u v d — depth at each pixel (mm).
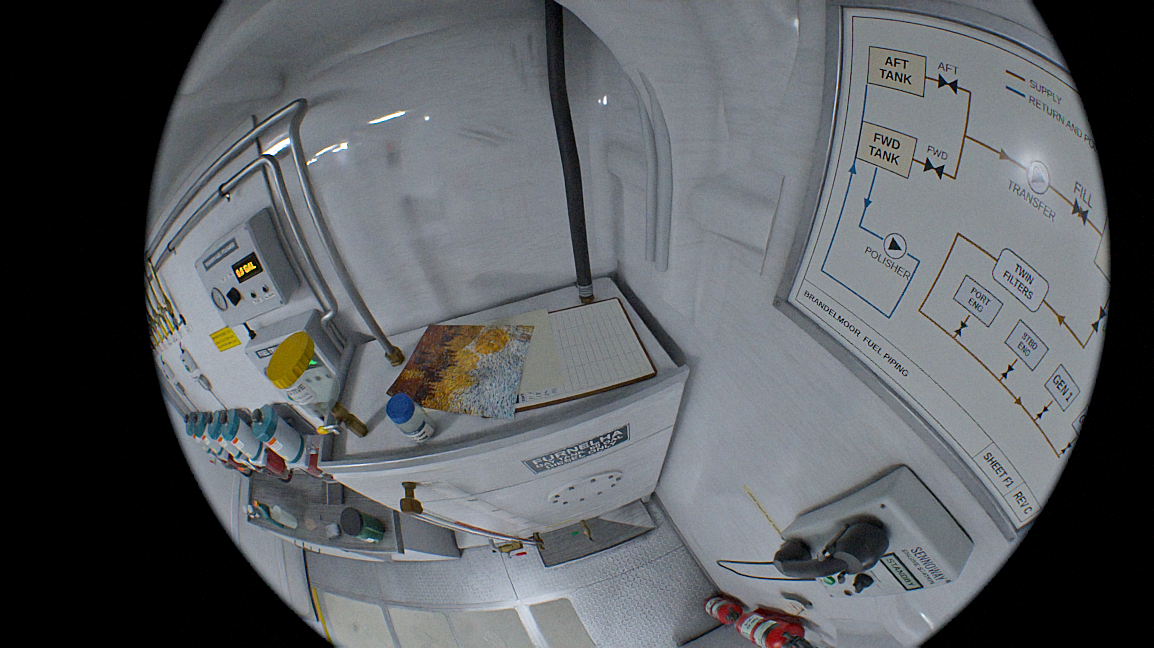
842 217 187
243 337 258
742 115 250
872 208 159
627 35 203
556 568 828
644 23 198
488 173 496
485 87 410
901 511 98
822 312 224
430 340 518
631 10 187
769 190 255
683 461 676
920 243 128
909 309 142
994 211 68
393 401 303
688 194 319
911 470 126
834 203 190
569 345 522
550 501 532
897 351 153
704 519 636
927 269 125
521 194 548
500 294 640
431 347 501
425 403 389
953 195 96
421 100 365
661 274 394
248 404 277
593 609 640
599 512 858
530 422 387
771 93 210
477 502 416
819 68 161
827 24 128
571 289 675
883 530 105
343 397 353
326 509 428
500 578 723
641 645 451
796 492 281
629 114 475
